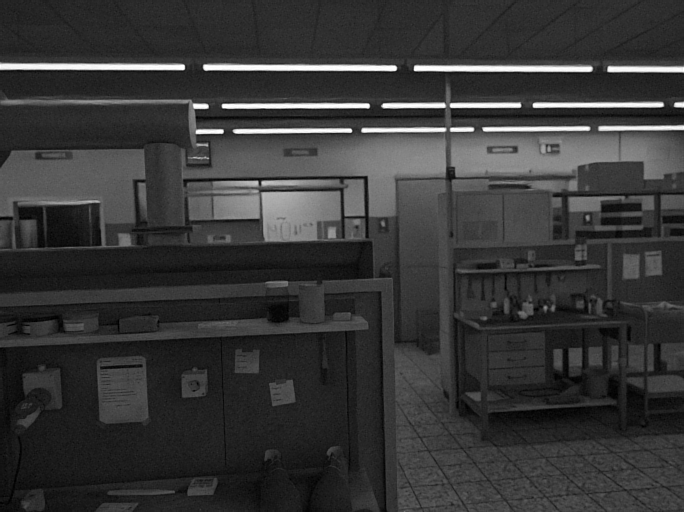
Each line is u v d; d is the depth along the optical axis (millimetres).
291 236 10471
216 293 1690
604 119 7399
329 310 1673
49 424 1674
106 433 1694
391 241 7337
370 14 5165
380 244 7322
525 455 3731
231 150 7045
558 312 4345
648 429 4129
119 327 1459
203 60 3854
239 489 1602
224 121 6847
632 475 3398
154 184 1741
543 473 3458
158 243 1750
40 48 5861
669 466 3507
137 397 1698
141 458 1710
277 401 1747
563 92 7498
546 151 7480
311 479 1653
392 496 1788
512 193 4648
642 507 3020
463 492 3243
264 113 7067
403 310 7343
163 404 1709
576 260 4451
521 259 4482
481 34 5772
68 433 1681
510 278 4502
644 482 3304
